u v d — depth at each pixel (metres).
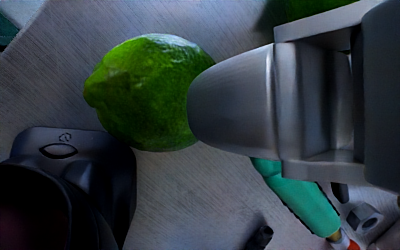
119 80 0.068
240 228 0.197
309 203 0.152
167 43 0.076
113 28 0.111
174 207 0.174
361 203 0.209
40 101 0.122
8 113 0.122
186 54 0.077
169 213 0.177
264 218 0.195
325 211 0.162
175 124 0.077
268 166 0.134
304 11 0.081
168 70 0.071
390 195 0.211
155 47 0.073
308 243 0.228
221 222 0.189
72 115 0.129
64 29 0.107
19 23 0.808
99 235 0.070
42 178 0.077
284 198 0.149
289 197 0.147
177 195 0.169
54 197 0.078
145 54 0.071
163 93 0.071
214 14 0.114
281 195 0.147
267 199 0.184
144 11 0.109
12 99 0.119
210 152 0.154
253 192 0.177
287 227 0.207
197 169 0.160
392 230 0.232
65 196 0.069
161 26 0.114
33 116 0.126
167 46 0.075
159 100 0.071
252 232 0.202
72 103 0.126
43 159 0.111
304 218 0.163
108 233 0.078
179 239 0.194
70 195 0.072
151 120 0.073
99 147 0.126
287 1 0.089
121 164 0.133
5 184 0.079
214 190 0.171
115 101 0.069
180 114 0.076
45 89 0.119
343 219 0.217
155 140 0.080
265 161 0.132
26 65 0.112
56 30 0.106
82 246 0.059
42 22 0.104
